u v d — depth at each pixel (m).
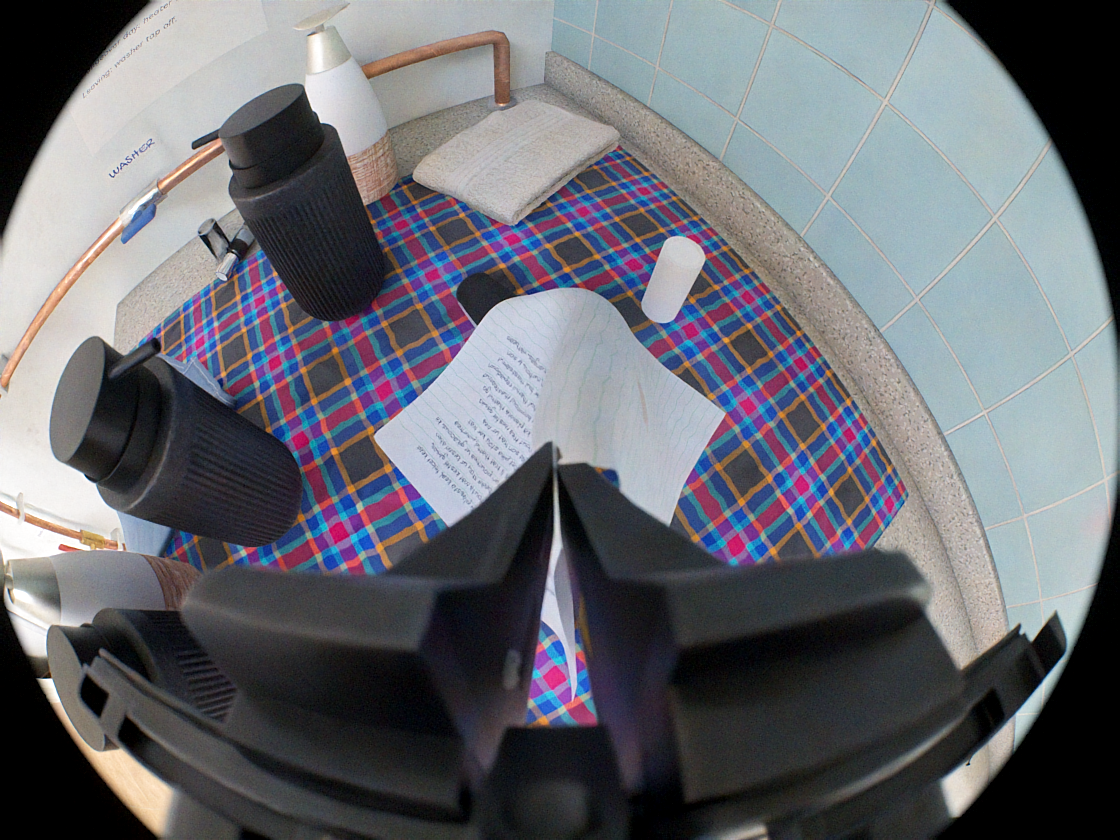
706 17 0.215
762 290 0.327
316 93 0.227
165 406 0.124
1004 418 0.171
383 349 0.290
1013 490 0.172
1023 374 0.145
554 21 0.350
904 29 0.093
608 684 0.055
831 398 0.295
